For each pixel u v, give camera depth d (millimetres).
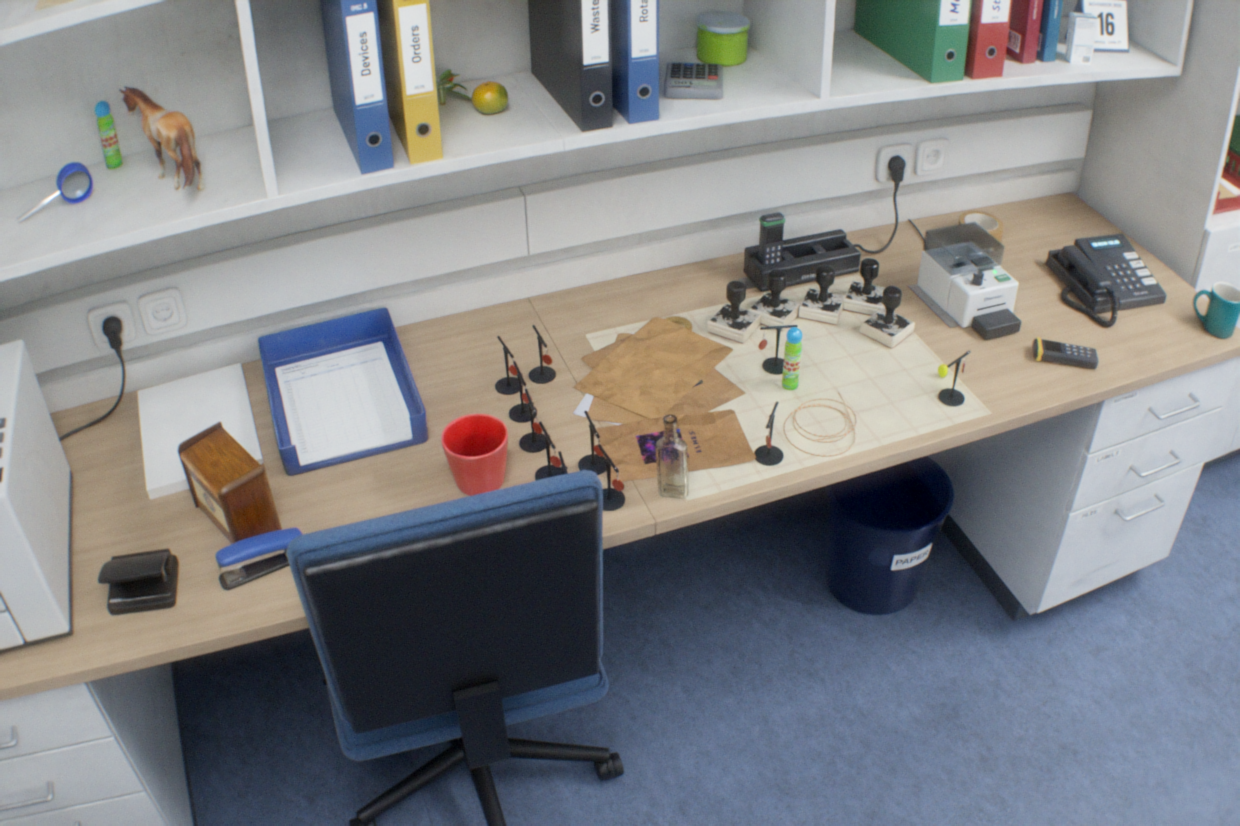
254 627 1597
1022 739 2301
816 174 2312
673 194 2216
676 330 2163
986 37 1944
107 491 1823
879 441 1916
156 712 2043
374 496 1819
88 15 1352
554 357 2109
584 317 2210
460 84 1951
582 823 2176
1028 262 2383
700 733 2348
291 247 1976
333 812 2180
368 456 1892
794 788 2234
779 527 2828
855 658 2498
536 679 1727
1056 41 2069
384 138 1658
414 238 2062
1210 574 2652
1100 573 2467
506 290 2238
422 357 2113
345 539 1432
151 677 2098
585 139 1777
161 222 1590
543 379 2050
